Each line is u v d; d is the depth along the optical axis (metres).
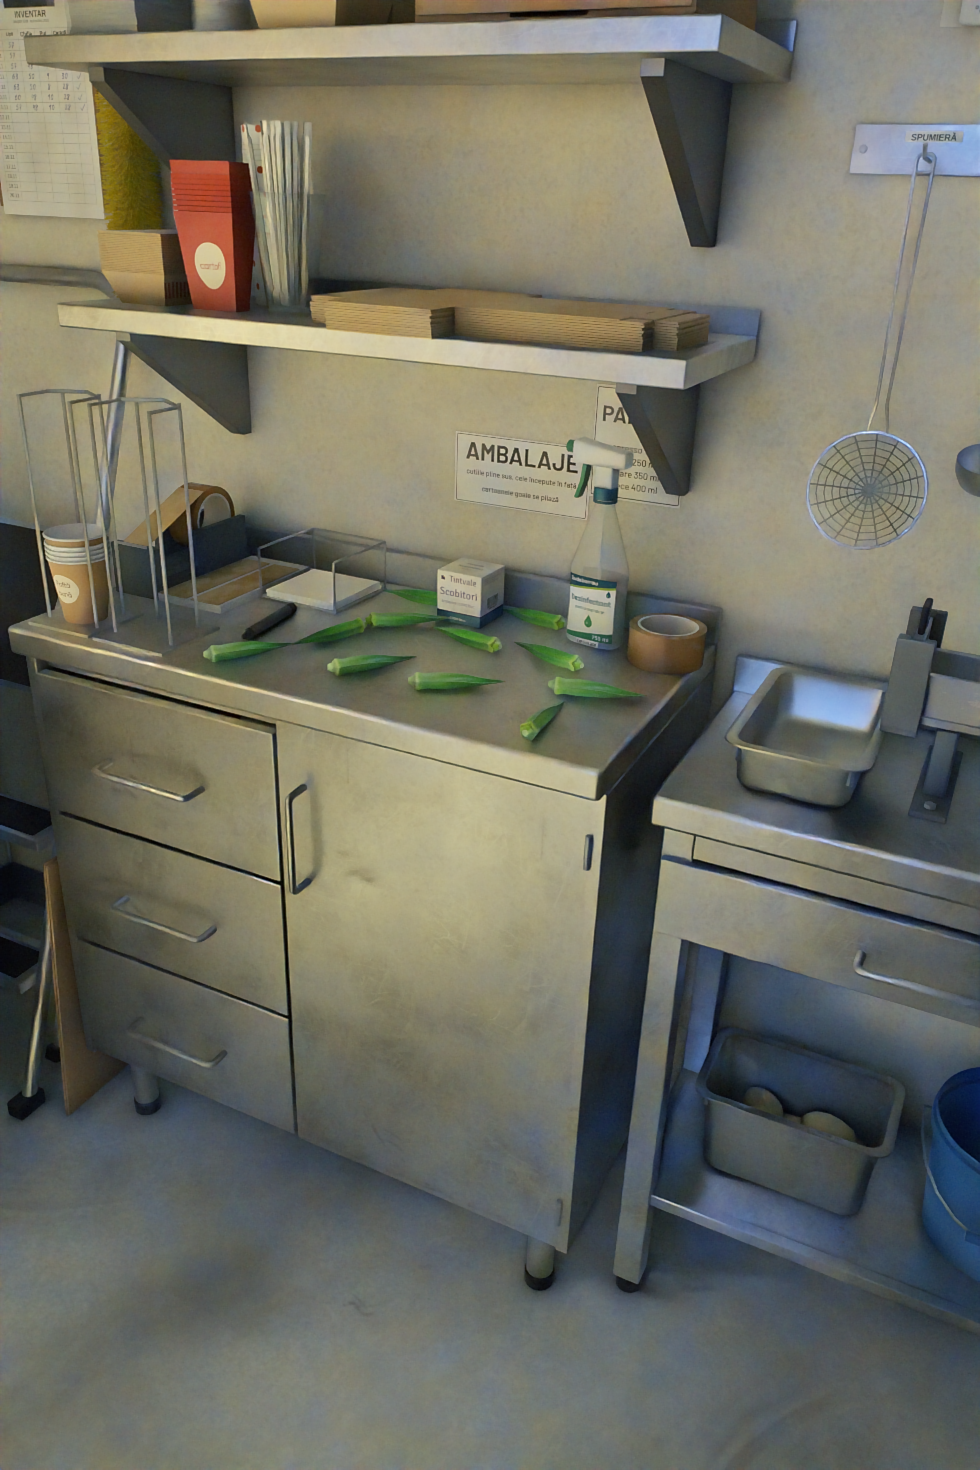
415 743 1.282
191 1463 1.409
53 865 1.699
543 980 1.363
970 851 1.180
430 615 1.569
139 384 1.830
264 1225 1.736
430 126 1.463
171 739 1.493
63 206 1.754
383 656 1.422
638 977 1.556
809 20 1.236
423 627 1.565
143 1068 1.807
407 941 1.440
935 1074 1.658
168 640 1.478
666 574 1.551
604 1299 1.639
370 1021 1.528
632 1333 1.591
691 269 1.387
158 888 1.621
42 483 2.009
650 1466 1.424
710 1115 1.560
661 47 1.049
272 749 1.419
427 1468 1.413
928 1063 1.656
